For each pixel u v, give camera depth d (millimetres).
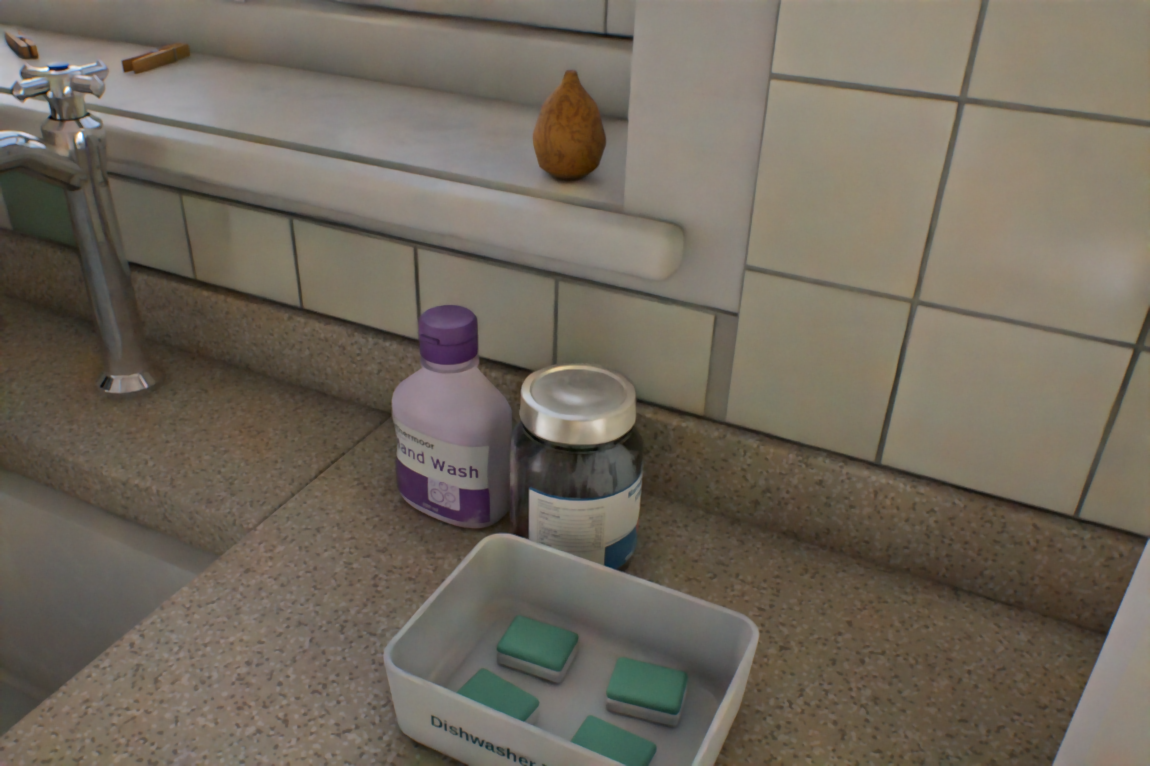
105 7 901
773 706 494
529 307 626
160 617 541
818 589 567
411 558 585
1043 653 527
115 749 467
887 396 542
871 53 466
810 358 553
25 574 737
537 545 520
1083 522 526
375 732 478
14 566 740
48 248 816
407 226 617
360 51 796
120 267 696
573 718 481
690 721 481
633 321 595
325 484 646
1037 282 479
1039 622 547
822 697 500
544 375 548
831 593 565
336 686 502
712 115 523
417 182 607
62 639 757
